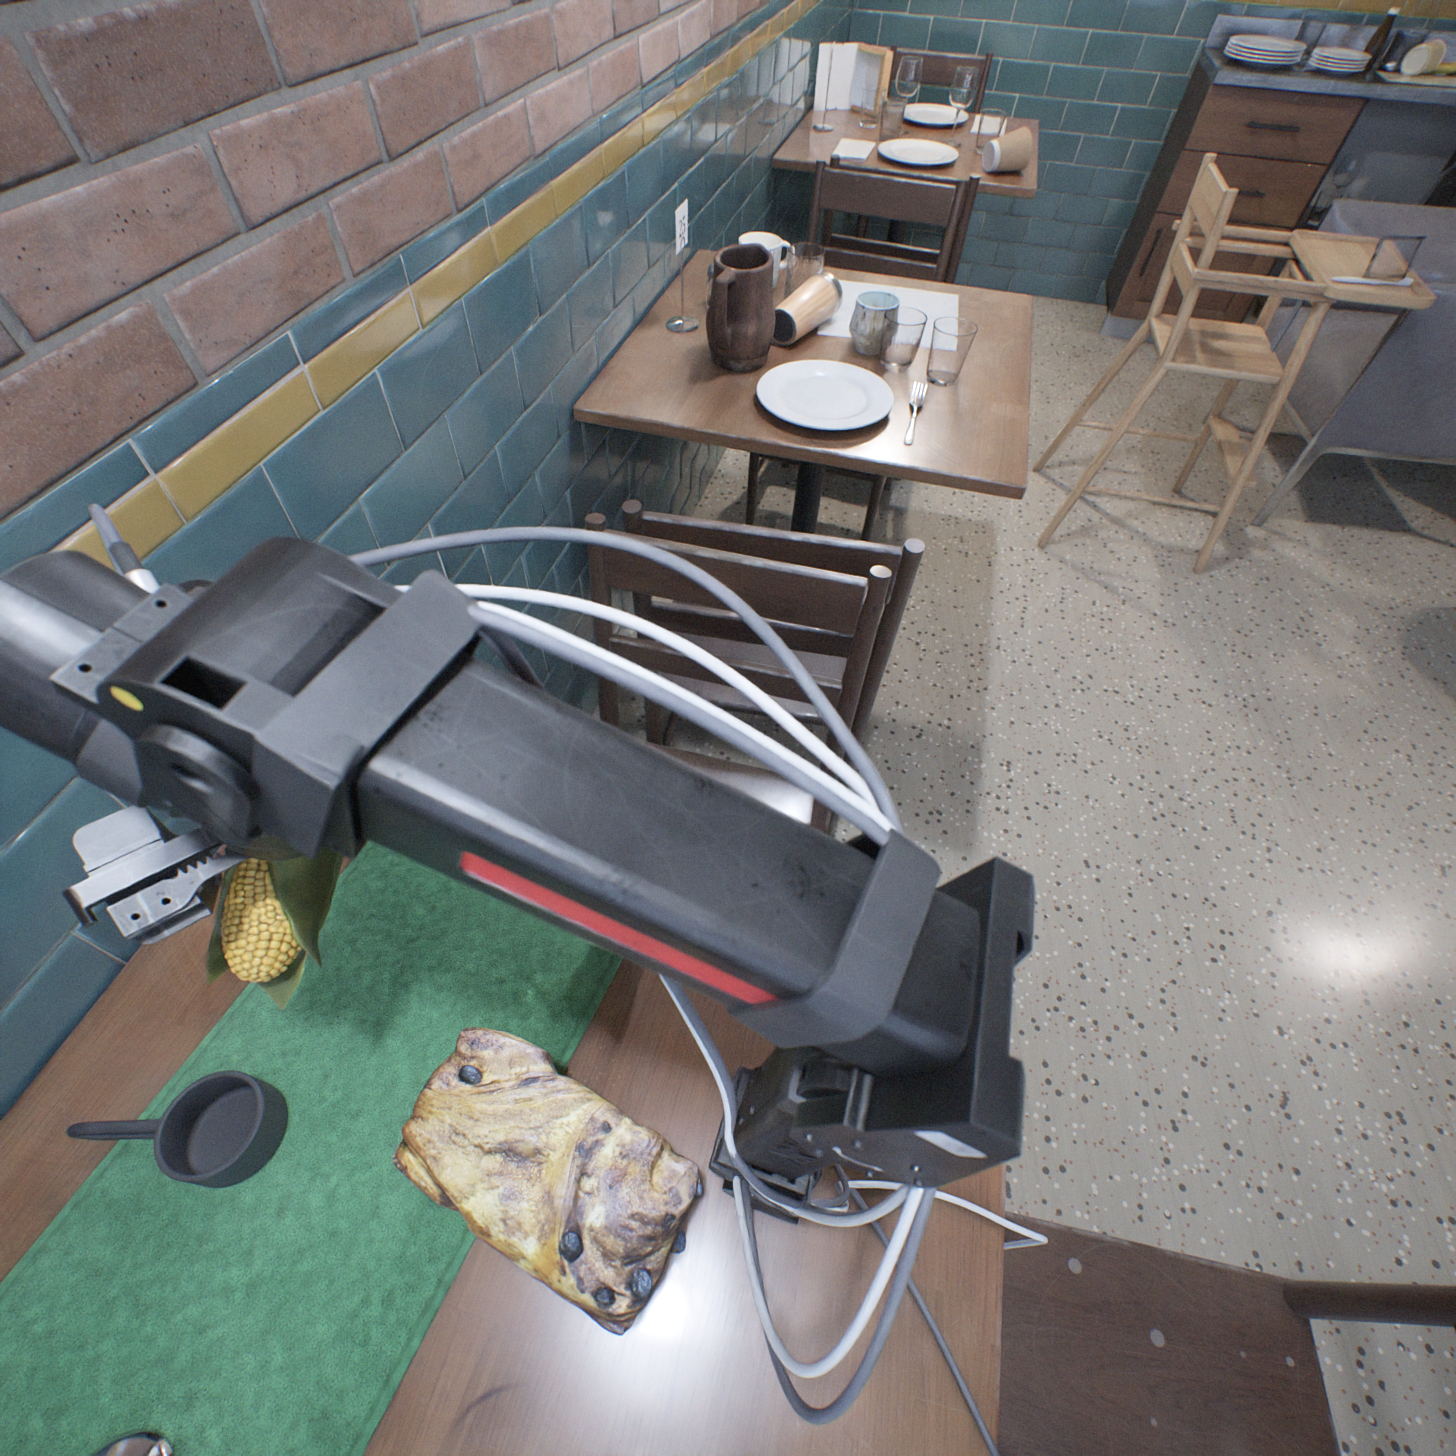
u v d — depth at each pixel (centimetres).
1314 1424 71.3
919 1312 52.8
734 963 20.1
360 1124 58.9
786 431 126.3
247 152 60.5
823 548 92.7
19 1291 51.8
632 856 19.8
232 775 18.5
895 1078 23.3
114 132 50.8
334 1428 47.9
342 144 69.4
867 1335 51.9
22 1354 49.8
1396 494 253.6
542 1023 64.0
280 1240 54.0
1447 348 191.1
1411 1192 123.8
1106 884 157.9
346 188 71.6
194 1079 60.5
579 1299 43.0
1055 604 213.4
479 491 107.3
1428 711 191.5
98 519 31.3
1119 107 292.0
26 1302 51.5
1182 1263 78.9
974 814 168.0
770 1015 21.8
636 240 140.7
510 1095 47.9
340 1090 60.3
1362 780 177.0
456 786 19.0
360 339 77.5
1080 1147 126.6
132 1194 55.5
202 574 65.6
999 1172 58.4
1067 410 283.1
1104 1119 129.4
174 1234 54.1
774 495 243.1
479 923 69.6
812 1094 27.3
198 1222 54.6
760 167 214.9
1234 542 234.1
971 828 165.6
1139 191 309.9
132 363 55.6
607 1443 48.2
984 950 22.2
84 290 51.2
